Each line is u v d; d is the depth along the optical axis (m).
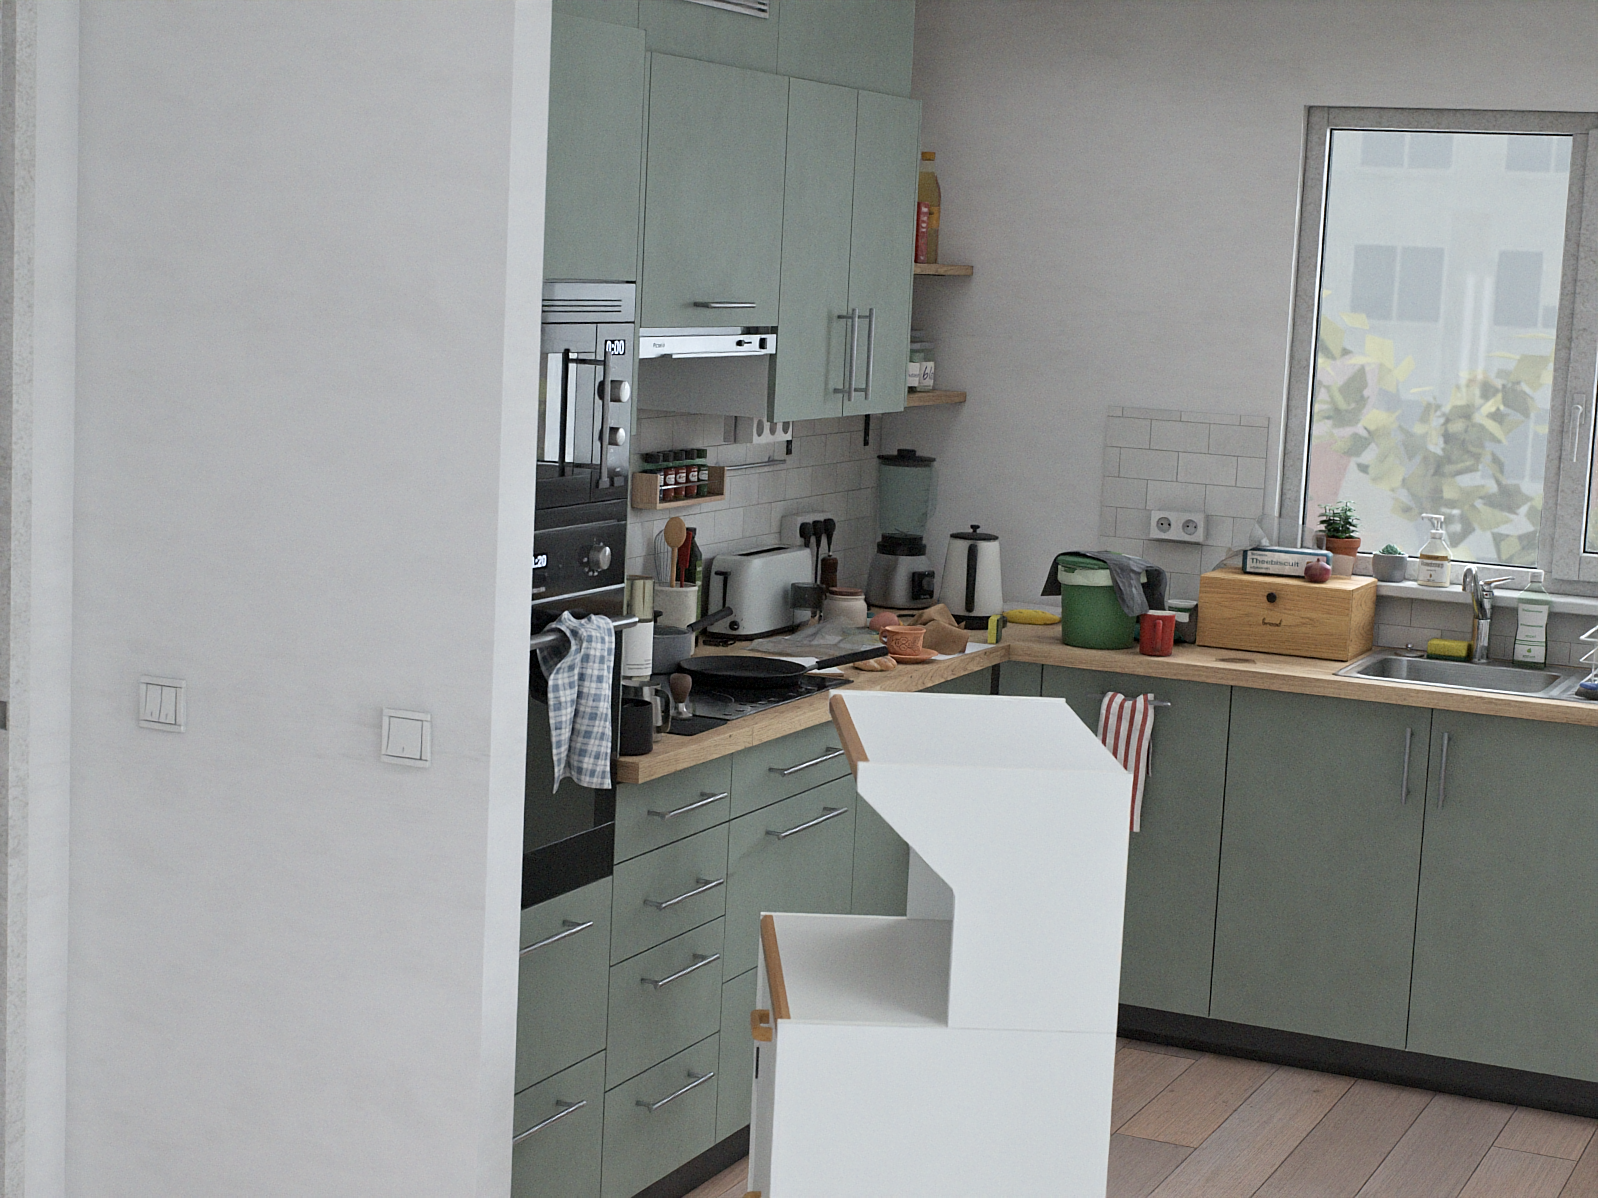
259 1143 4.119
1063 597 6.255
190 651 4.084
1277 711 6.019
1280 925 6.064
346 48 3.863
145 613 4.113
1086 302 6.722
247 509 4.014
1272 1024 6.094
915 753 3.629
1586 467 6.273
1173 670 6.070
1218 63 6.523
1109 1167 5.424
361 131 3.866
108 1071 4.231
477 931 3.915
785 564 6.197
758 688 5.400
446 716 3.901
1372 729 5.932
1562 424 6.307
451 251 3.822
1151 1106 5.830
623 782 4.648
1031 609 6.720
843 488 6.802
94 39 4.049
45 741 4.147
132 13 4.015
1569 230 6.258
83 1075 4.253
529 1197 4.483
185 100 3.990
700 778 4.917
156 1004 4.178
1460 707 5.806
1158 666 6.084
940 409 6.915
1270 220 6.507
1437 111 6.359
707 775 4.942
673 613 5.766
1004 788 3.529
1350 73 6.392
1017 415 6.828
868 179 5.912
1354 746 5.953
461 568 3.866
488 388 3.818
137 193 4.043
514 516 3.872
